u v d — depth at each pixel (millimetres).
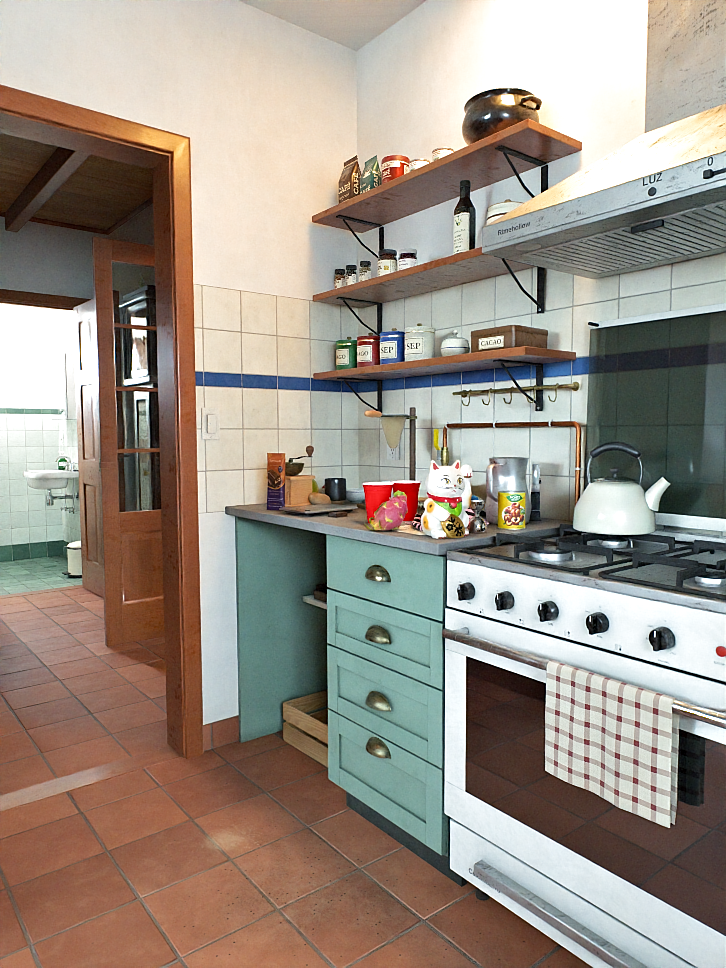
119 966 1503
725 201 1299
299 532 2697
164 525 2503
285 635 2683
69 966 1503
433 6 2417
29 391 6373
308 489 2515
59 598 4893
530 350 1886
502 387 2257
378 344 2528
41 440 6461
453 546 1672
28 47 2034
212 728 2536
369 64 2705
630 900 1298
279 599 2657
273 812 2114
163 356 2433
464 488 1759
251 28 2474
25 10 2024
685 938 1216
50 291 4963
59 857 1893
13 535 6357
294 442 2686
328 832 2006
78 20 2115
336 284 2661
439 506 1729
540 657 1378
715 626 1154
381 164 2423
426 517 1737
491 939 1579
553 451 2110
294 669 2718
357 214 2550
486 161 2058
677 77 1535
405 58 2542
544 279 2091
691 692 1186
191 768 2393
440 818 1708
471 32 2286
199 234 2396
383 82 2645
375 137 2698
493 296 2268
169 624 2511
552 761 1349
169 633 2516
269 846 1939
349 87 2753
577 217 1457
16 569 5956
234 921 1642
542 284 2092
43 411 6457
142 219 4637
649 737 1182
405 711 1807
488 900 1711
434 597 1686
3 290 4762
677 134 1454
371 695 1883
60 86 2094
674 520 1761
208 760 2452
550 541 1742
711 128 1364
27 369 6352
